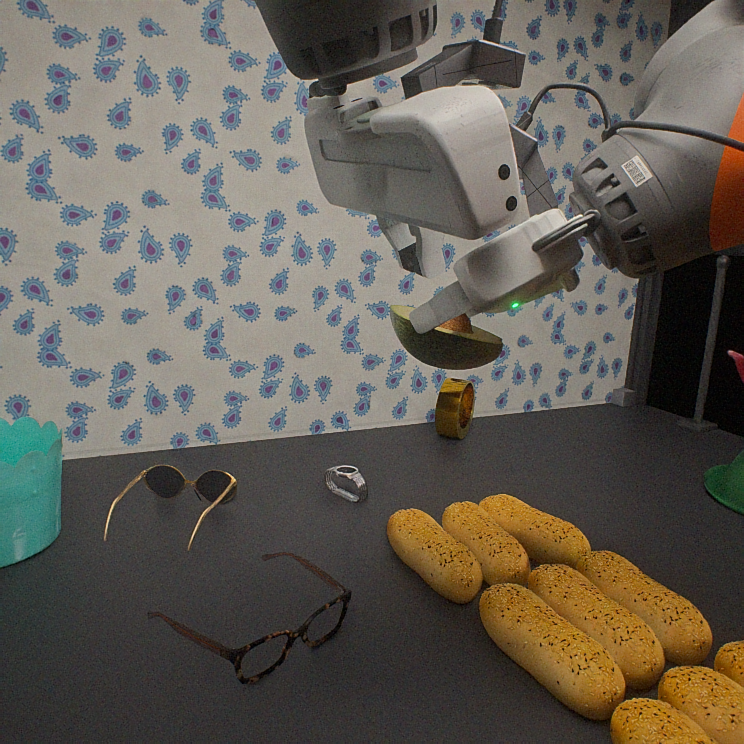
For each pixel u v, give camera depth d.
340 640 0.558
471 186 0.314
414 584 0.655
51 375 0.915
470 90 0.319
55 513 0.699
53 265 0.884
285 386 1.085
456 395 1.095
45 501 0.673
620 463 1.048
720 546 0.763
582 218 0.337
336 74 0.343
